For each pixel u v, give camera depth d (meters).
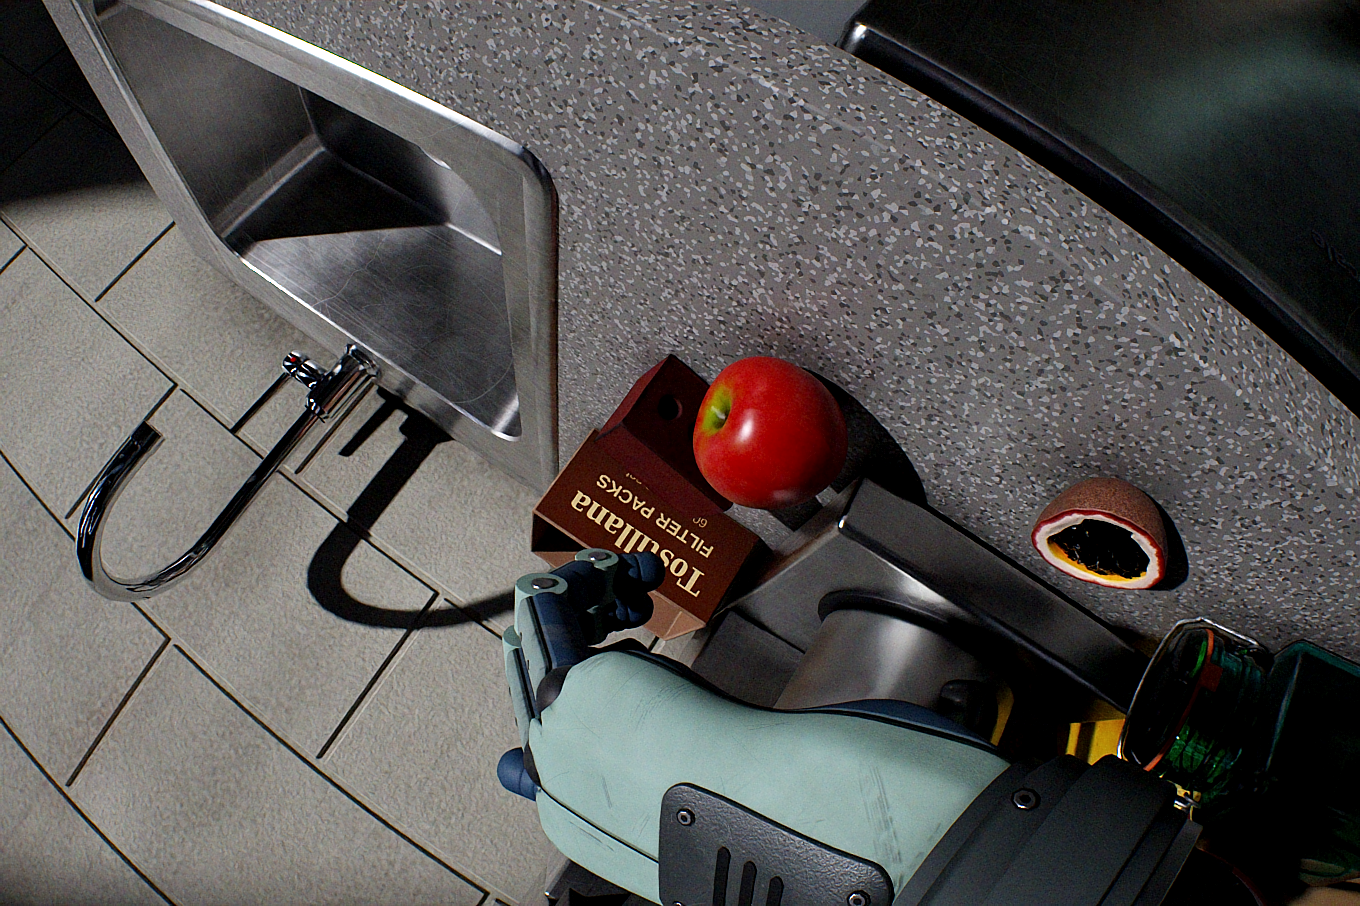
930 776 0.093
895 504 0.341
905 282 0.247
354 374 0.727
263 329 0.829
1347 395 0.215
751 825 0.099
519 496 0.788
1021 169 0.212
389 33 0.283
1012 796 0.082
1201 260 0.224
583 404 0.506
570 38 0.236
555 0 0.224
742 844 0.099
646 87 0.238
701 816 0.104
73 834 0.562
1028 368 0.242
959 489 0.329
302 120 0.721
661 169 0.270
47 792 0.573
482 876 0.625
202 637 0.676
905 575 0.333
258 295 0.805
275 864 0.596
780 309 0.301
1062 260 0.198
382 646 0.704
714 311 0.329
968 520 0.346
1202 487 0.229
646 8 0.219
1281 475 0.199
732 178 0.253
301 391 0.803
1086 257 0.200
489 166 0.326
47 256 0.833
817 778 0.099
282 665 0.679
